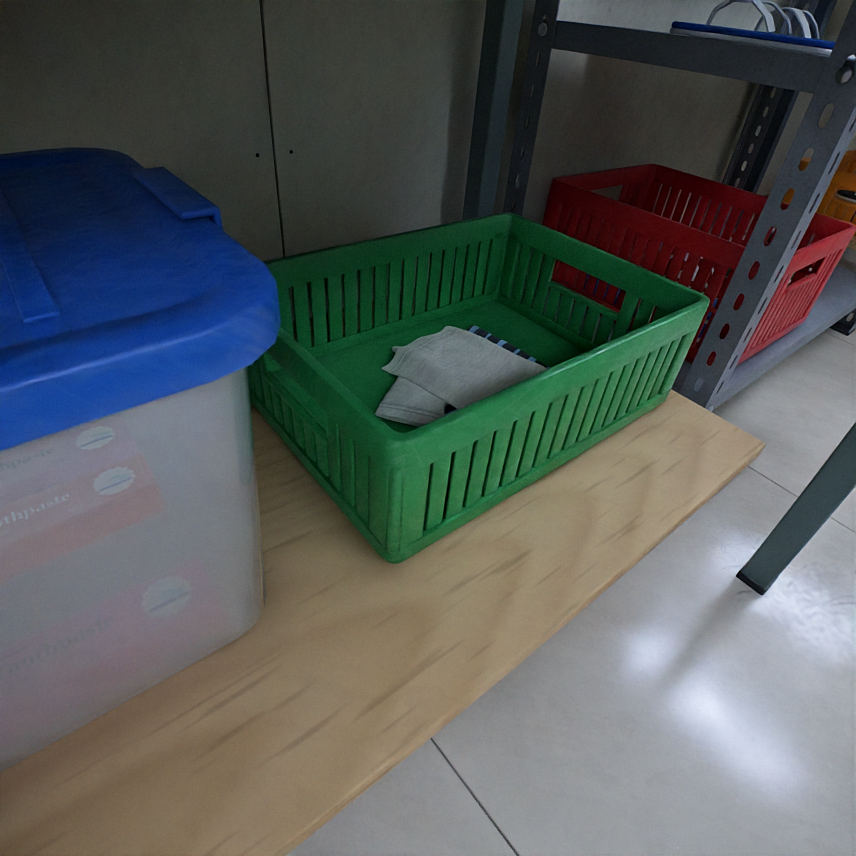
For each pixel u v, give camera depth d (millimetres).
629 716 469
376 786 414
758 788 428
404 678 326
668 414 562
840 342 1079
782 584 592
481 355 572
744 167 1275
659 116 947
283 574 378
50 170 320
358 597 368
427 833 392
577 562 404
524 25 664
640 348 441
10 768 271
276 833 260
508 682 487
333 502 434
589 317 607
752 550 629
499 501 430
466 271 654
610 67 801
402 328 637
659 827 403
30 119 419
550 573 395
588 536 425
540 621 363
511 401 352
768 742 457
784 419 846
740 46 486
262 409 487
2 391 146
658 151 1006
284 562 386
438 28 595
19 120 414
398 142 647
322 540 404
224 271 212
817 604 574
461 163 726
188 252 228
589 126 846
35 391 152
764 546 555
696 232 652
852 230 723
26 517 356
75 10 398
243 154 542
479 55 648
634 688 490
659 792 422
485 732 452
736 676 504
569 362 383
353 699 314
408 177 685
